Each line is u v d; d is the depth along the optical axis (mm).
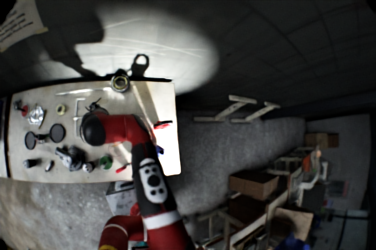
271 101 1525
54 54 285
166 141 758
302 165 1814
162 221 237
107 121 330
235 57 583
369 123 1515
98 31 295
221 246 883
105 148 600
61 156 440
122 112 655
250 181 1578
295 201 1598
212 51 535
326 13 154
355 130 2118
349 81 564
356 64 309
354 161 2093
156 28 361
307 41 352
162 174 314
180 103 1438
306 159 1919
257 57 568
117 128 342
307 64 543
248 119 2081
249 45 475
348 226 2850
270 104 1567
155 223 234
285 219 1141
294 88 991
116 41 378
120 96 653
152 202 255
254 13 288
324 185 1511
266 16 289
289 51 466
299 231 941
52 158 441
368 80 369
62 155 444
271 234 1214
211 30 395
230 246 931
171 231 228
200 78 833
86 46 342
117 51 440
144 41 420
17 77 216
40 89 402
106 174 588
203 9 293
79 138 530
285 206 1391
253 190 1521
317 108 1418
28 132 350
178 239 221
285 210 1165
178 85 926
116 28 313
